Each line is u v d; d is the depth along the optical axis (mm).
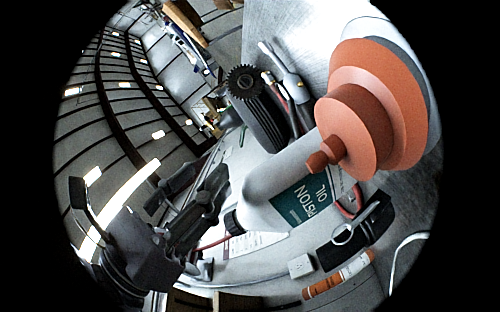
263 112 444
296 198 132
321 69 121
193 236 102
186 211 94
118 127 3970
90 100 1937
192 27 374
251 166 1357
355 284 122
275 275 346
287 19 82
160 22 7115
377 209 96
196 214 99
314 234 433
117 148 4017
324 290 158
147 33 7649
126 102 5737
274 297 266
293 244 456
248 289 349
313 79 155
